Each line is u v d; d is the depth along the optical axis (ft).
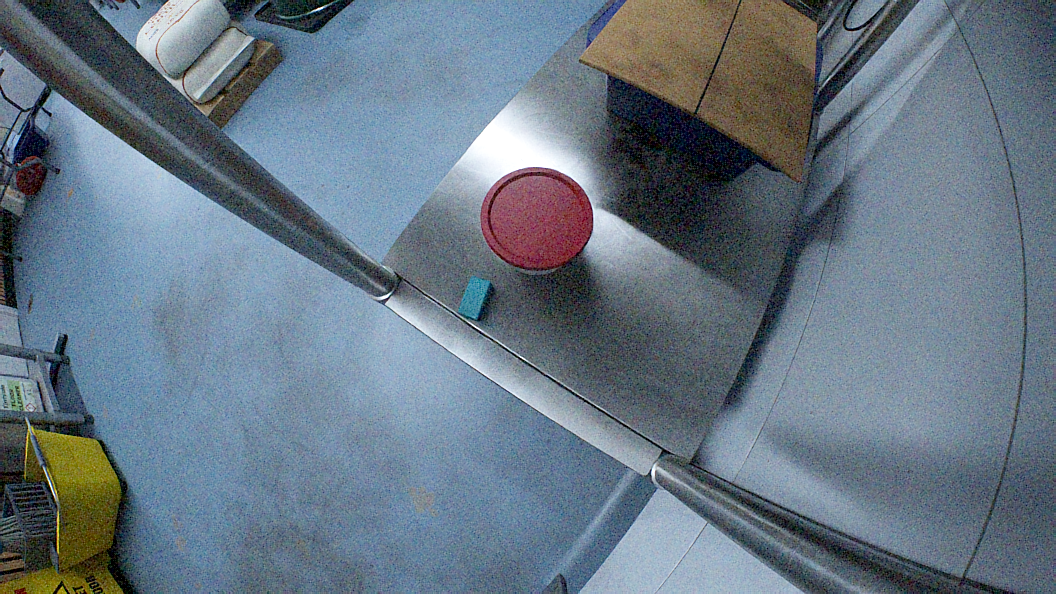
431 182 2.415
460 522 1.949
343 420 2.103
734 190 1.554
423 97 2.588
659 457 1.321
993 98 0.368
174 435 2.095
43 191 3.020
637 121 1.606
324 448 2.067
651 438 1.344
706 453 1.443
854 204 1.199
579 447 2.023
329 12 2.854
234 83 2.511
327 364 2.182
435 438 2.065
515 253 1.277
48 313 2.440
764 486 0.951
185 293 2.344
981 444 0.290
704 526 1.110
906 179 0.852
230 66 2.390
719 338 1.414
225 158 0.536
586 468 1.994
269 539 1.924
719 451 1.354
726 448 1.318
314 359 2.191
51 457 1.280
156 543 1.870
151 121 0.356
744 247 1.493
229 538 1.917
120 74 0.265
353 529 1.948
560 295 1.481
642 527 1.504
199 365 2.211
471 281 1.426
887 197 0.958
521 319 1.467
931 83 0.719
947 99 0.618
